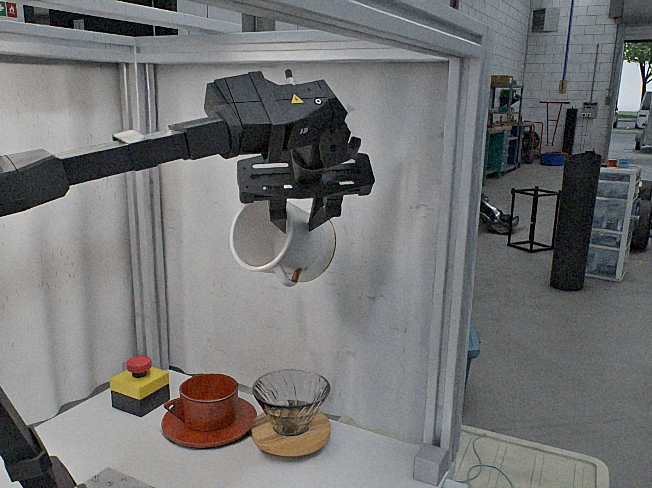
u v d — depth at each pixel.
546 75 13.452
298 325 0.955
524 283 4.384
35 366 0.903
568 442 2.348
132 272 1.043
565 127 13.265
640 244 5.376
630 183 4.288
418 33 0.494
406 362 0.865
